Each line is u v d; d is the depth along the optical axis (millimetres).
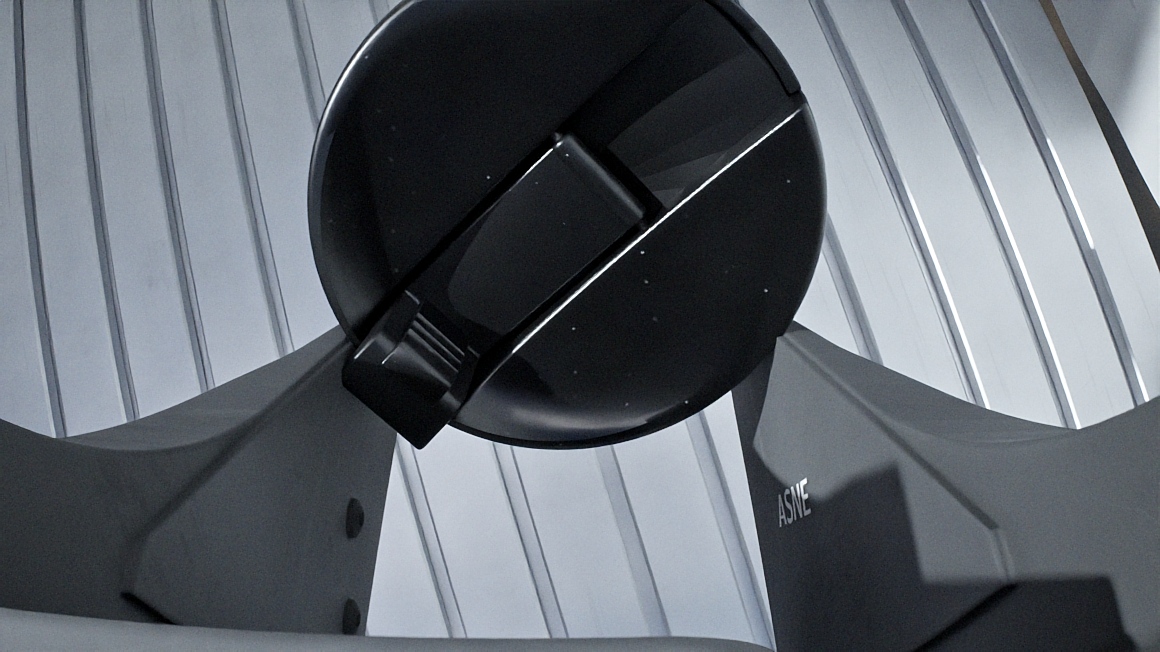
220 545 73
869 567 84
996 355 425
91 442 69
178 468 66
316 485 100
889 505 79
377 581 420
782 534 118
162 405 441
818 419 100
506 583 417
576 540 419
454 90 105
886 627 80
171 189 476
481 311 121
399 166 109
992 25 460
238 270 452
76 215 463
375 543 129
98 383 445
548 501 423
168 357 445
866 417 84
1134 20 393
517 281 119
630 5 98
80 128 474
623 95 109
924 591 71
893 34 459
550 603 426
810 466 104
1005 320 428
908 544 74
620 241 118
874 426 82
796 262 111
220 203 459
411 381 111
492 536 421
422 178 110
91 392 444
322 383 101
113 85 477
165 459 64
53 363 461
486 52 102
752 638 407
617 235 114
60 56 484
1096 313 426
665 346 118
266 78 472
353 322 114
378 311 122
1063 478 51
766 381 123
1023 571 56
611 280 116
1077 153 442
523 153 109
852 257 438
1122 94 429
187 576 66
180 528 65
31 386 446
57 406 453
